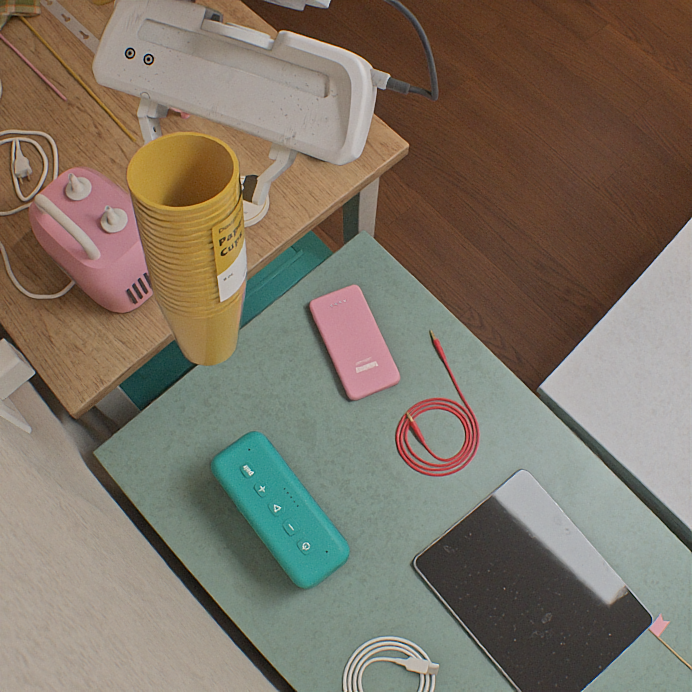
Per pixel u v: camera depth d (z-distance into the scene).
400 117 2.058
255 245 1.071
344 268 0.995
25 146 1.127
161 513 0.881
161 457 0.904
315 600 0.850
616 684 0.816
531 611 0.840
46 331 1.021
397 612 0.846
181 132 0.518
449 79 2.108
